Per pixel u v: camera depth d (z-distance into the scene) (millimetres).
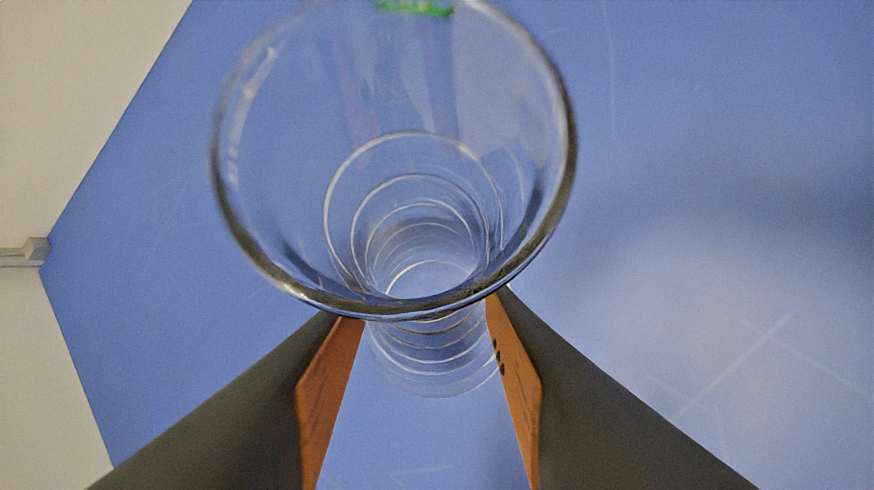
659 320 421
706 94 409
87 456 777
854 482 360
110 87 757
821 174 372
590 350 448
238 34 678
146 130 772
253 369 76
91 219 838
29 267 898
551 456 67
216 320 686
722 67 404
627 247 435
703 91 410
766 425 385
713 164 405
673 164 419
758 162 391
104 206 821
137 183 780
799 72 380
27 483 708
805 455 373
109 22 688
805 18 379
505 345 101
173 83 743
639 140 432
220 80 693
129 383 776
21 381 784
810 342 373
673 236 418
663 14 426
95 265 829
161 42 747
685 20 418
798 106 380
